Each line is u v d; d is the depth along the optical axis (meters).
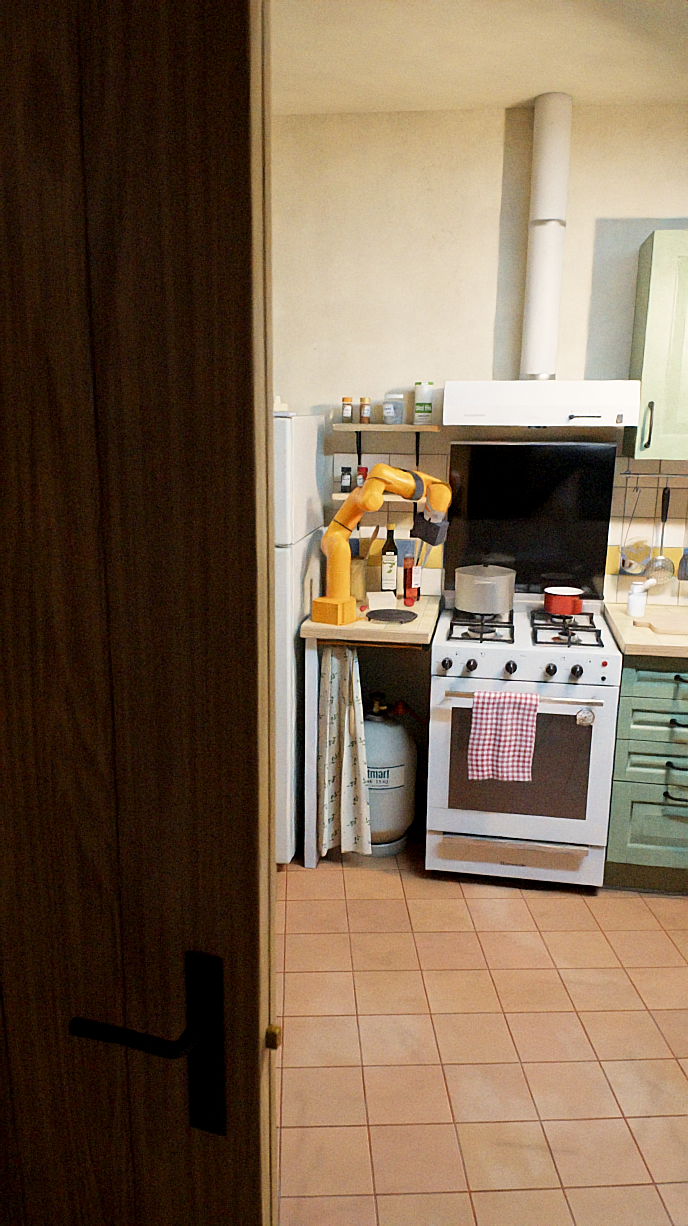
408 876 3.293
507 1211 1.930
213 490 0.794
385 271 3.383
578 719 3.016
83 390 0.814
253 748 0.837
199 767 0.861
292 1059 2.381
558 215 3.109
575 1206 1.941
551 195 3.090
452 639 3.084
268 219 0.759
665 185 3.171
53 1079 1.011
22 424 0.842
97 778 0.902
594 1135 2.138
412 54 2.709
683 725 2.957
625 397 2.915
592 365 3.341
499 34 2.543
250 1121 0.932
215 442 0.783
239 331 0.755
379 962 2.791
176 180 0.745
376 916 3.036
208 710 0.844
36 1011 0.996
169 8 0.716
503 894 3.184
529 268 3.178
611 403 2.917
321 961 2.792
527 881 3.253
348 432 3.536
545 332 3.191
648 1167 2.043
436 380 3.440
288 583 3.042
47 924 0.964
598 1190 1.982
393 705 3.400
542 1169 2.040
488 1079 2.317
